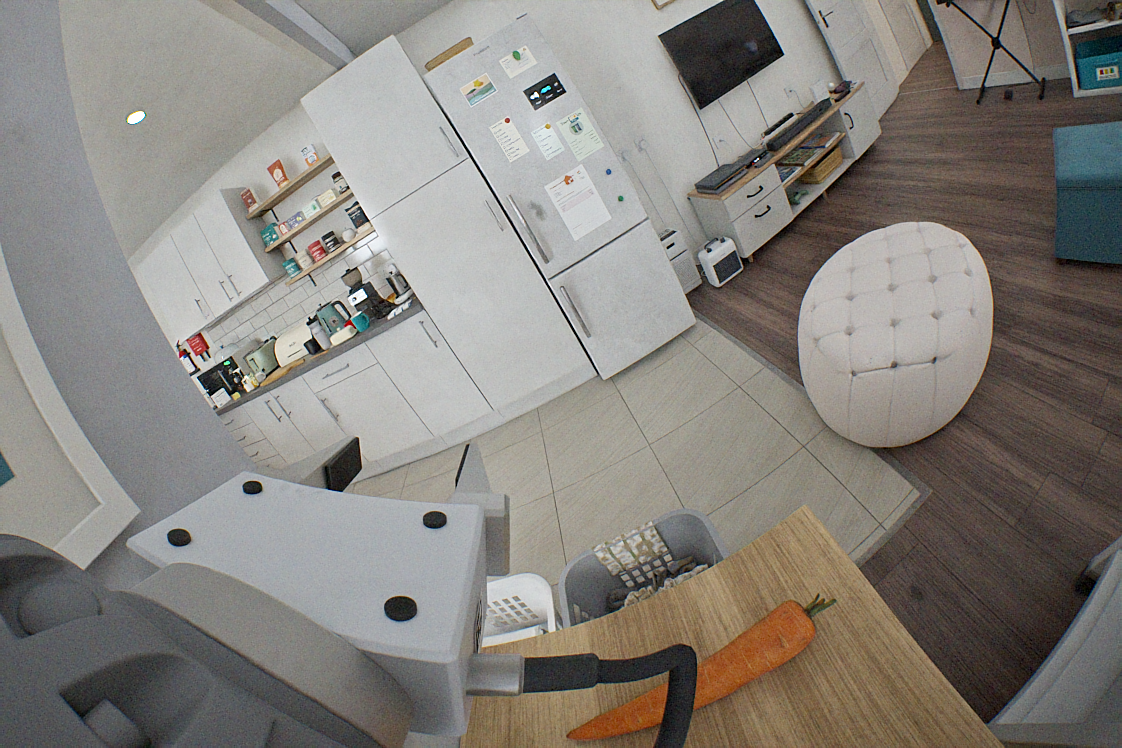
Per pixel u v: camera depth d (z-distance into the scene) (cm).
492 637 71.4
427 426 201.3
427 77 172.4
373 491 198.4
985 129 73.8
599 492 122.1
